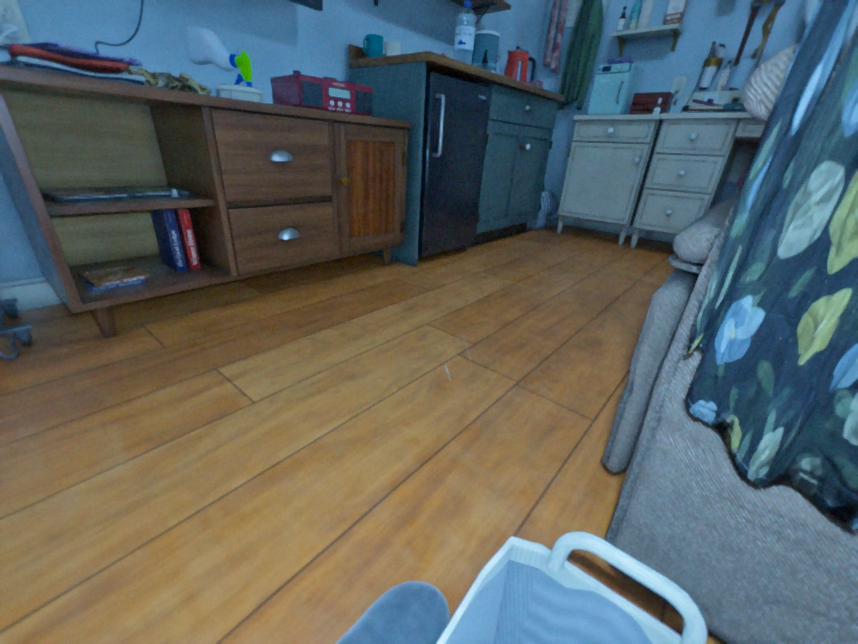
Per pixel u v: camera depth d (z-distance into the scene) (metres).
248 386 0.879
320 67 1.640
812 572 0.315
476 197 1.995
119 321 1.137
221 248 1.187
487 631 0.367
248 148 1.118
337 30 1.648
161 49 1.234
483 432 0.780
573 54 2.629
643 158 2.268
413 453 0.716
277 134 1.169
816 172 0.215
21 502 0.588
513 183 2.276
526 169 2.361
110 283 1.048
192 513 0.582
